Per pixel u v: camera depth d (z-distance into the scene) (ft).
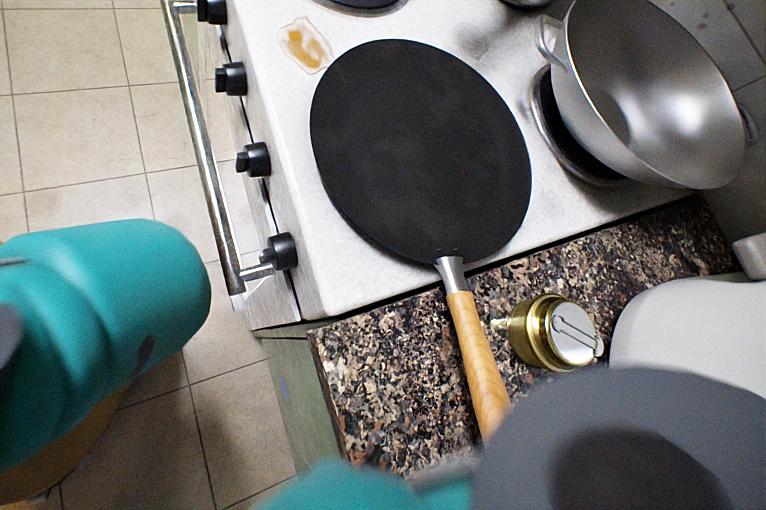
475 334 1.004
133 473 3.069
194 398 3.366
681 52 1.591
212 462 3.255
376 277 1.117
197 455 3.239
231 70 1.328
